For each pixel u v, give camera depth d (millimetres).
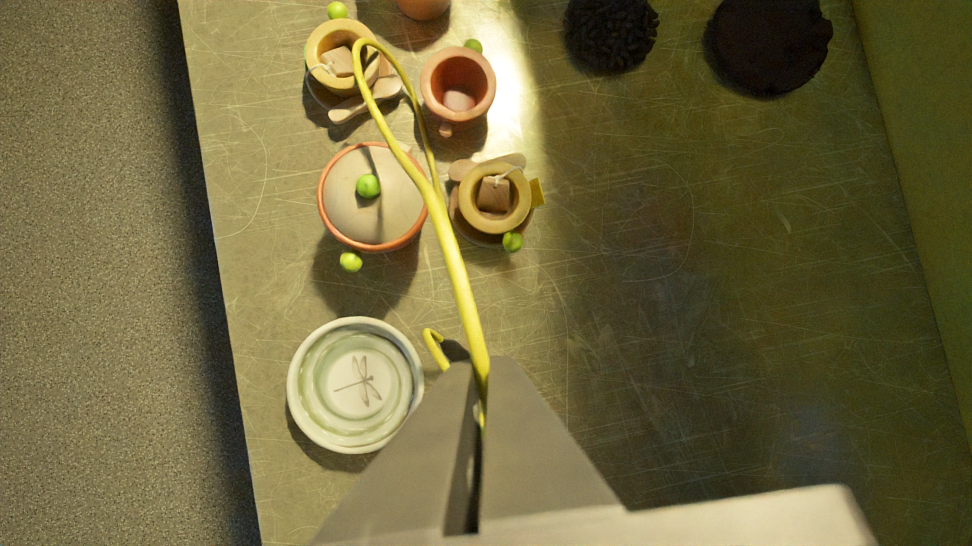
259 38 435
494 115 441
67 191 1289
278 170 426
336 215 350
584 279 432
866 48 465
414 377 398
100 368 1255
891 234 452
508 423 109
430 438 107
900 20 428
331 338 402
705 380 430
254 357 411
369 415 403
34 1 1328
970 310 416
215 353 1274
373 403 405
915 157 438
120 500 1231
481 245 420
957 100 395
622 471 420
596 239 436
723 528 66
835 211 451
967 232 407
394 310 421
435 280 425
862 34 467
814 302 442
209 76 429
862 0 460
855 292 445
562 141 442
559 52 449
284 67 434
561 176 439
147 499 1234
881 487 431
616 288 433
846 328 442
